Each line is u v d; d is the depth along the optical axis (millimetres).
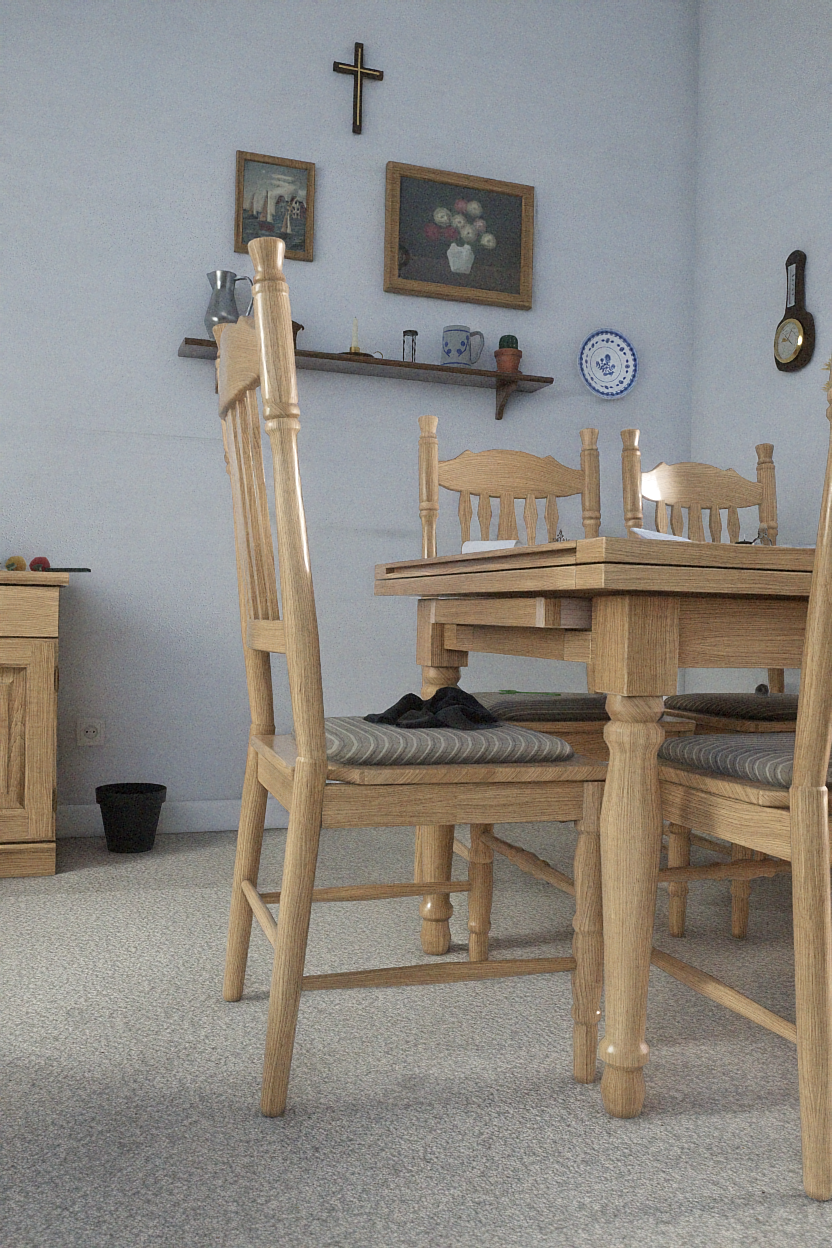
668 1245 1091
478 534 3420
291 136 3178
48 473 2964
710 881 2656
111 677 3036
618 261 3574
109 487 3022
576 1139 1316
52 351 2959
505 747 1475
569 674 3546
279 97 3163
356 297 3261
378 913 2308
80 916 2225
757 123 3360
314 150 3204
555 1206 1162
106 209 3000
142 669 3066
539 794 1449
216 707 3142
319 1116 1362
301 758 1358
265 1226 1111
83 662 3009
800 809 1209
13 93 2906
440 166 3346
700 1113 1392
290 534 1339
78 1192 1165
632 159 3585
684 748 1507
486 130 3397
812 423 3107
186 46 3065
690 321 3678
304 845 1351
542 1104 1411
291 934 1350
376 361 3122
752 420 3371
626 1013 1366
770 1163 1263
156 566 3073
